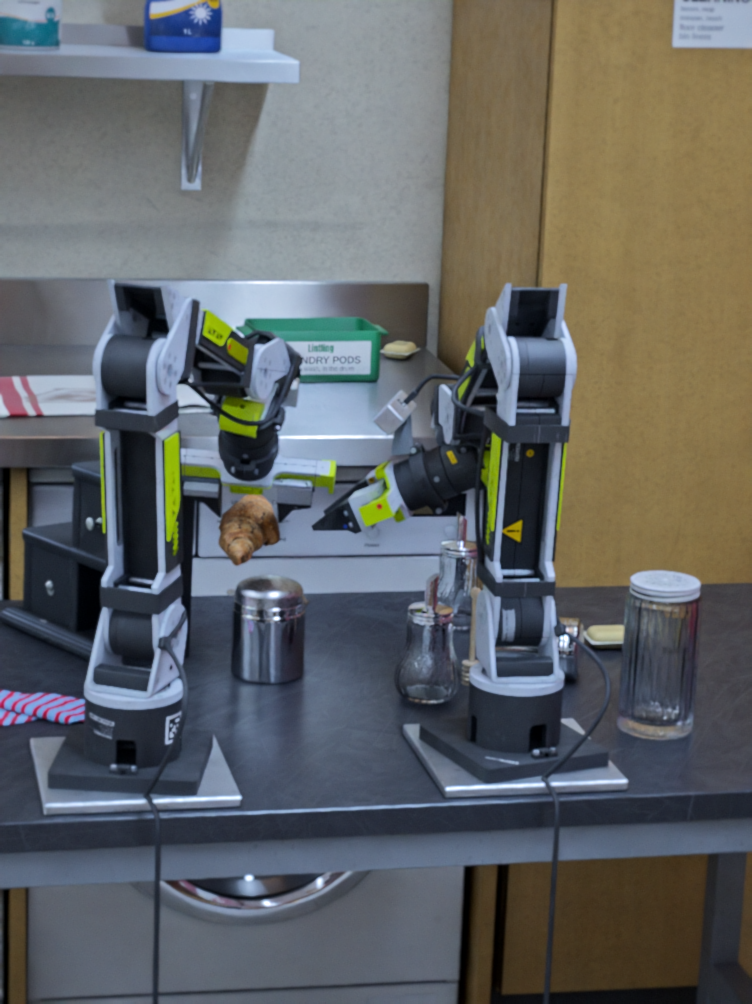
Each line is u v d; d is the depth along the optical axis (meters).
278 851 2.203
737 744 2.413
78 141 3.450
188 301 2.166
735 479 3.112
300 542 3.044
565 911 3.224
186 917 3.150
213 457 2.504
